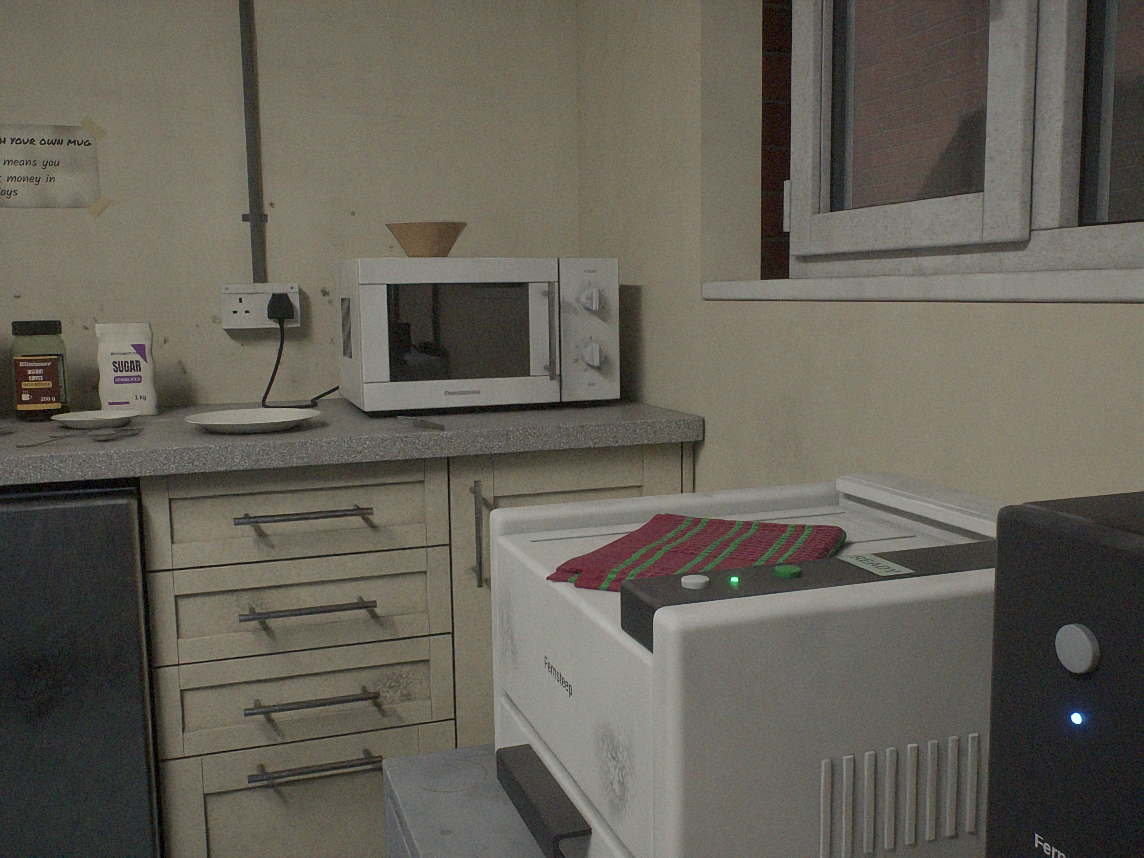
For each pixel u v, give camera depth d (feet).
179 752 5.270
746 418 5.406
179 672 5.228
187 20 6.651
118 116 6.588
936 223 4.562
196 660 5.247
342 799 5.589
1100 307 3.242
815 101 5.439
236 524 5.097
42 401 6.052
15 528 4.801
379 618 5.517
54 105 6.470
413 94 7.142
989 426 3.730
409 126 7.157
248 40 6.711
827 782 1.955
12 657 4.857
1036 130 4.091
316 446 5.186
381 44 7.039
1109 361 3.221
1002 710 1.443
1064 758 1.341
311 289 7.072
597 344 6.196
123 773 5.069
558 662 2.443
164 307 6.796
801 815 1.953
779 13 5.787
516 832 2.698
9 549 4.802
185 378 6.884
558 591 2.418
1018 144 4.087
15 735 4.898
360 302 5.847
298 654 5.404
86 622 4.941
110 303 6.692
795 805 1.947
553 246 7.570
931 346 4.004
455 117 7.248
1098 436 3.276
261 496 5.283
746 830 1.919
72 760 4.989
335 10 6.924
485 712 5.761
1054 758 1.357
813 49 5.404
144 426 5.786
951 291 3.883
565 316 6.226
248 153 6.793
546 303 6.180
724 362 5.601
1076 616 1.310
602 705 2.175
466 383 6.082
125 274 6.701
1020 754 1.415
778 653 1.899
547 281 6.169
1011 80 4.101
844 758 1.964
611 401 6.725
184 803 5.305
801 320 4.860
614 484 5.853
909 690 1.999
